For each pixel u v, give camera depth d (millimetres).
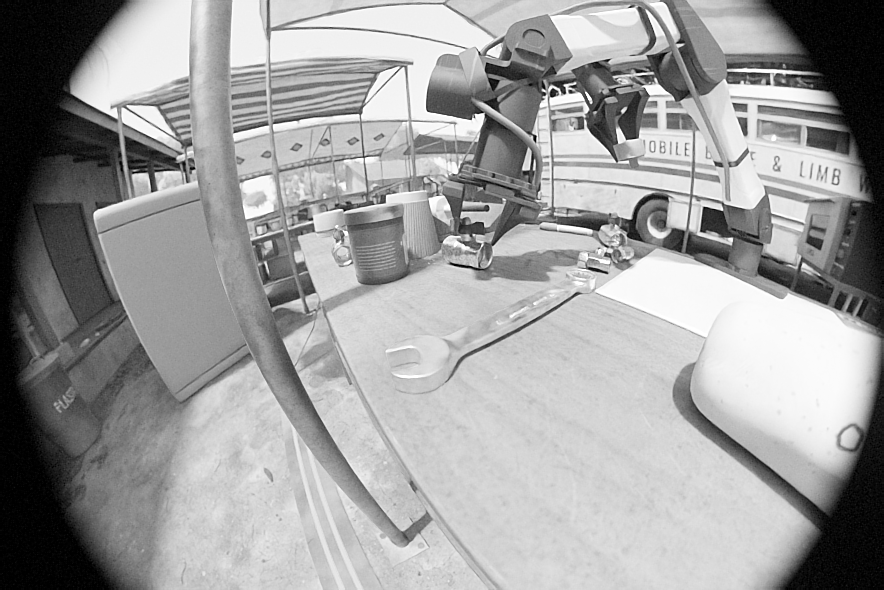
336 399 1199
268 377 236
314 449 297
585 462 101
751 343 63
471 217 658
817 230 630
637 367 153
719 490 59
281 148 6345
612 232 413
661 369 145
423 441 126
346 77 2477
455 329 226
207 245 1192
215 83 113
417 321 243
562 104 3667
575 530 72
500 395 152
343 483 345
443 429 132
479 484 100
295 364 1379
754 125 1287
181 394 1045
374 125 7252
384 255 324
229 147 151
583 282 262
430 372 155
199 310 1187
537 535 74
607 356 170
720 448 77
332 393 1238
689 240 4055
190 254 1088
